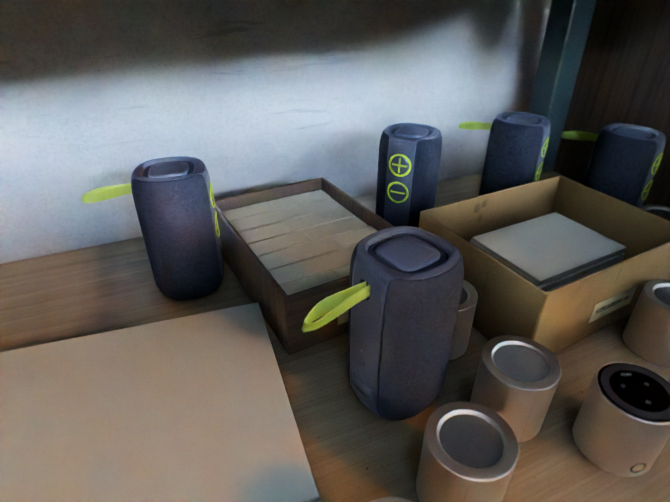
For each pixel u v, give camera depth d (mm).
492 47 794
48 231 638
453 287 308
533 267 461
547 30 756
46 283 542
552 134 823
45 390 373
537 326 398
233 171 710
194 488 303
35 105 558
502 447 288
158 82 604
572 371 424
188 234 462
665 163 716
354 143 775
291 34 644
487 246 497
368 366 344
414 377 335
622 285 445
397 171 566
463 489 273
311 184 642
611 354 443
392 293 297
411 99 779
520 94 873
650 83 710
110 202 654
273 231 544
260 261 459
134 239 634
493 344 365
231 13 599
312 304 425
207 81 629
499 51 805
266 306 466
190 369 396
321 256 494
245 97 661
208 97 640
